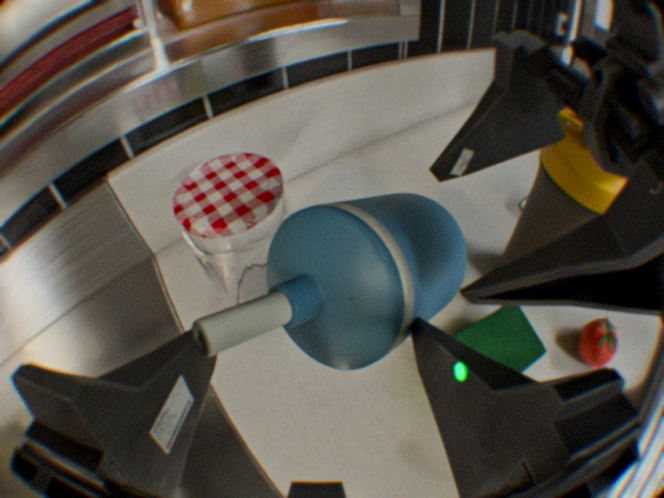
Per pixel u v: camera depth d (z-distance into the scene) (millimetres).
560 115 192
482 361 84
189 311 327
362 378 278
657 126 51
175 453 77
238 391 273
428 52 453
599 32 352
